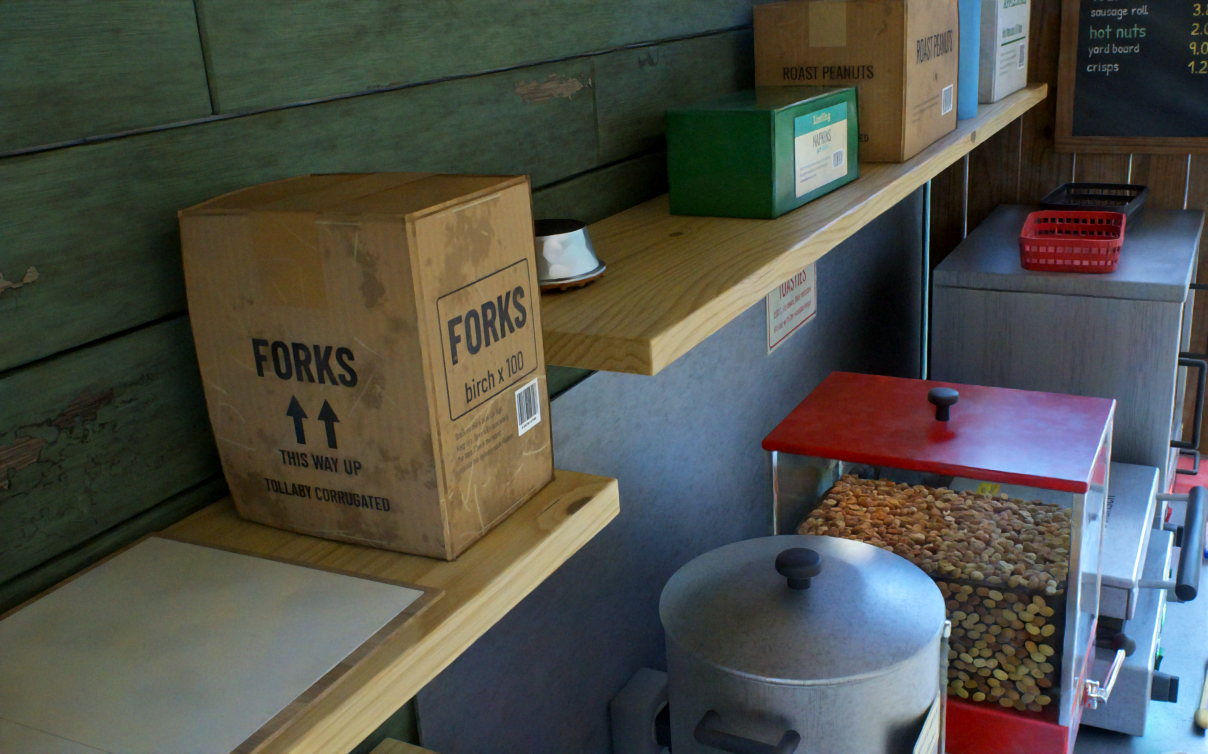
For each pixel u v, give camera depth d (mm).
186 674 581
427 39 963
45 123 665
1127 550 1552
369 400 671
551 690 1233
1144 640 1551
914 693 956
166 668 587
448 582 665
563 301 929
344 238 642
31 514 680
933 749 1008
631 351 826
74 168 684
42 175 666
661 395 1404
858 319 2119
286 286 670
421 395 654
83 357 701
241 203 697
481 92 1037
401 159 948
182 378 769
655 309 891
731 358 1592
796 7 1460
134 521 751
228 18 776
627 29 1266
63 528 700
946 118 1658
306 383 688
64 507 699
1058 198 2230
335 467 700
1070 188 2275
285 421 706
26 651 611
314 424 696
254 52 799
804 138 1214
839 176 1314
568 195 1187
